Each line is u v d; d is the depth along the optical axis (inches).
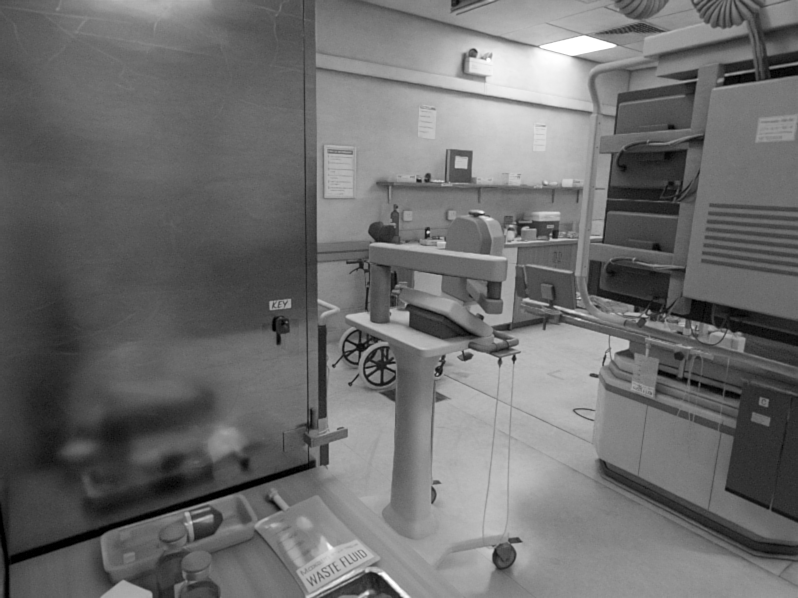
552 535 88.36
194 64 30.86
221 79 31.88
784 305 51.79
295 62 34.34
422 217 203.23
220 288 34.20
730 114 54.93
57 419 30.11
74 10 27.11
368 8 173.99
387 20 178.87
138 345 31.92
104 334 30.72
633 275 73.16
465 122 206.98
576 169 252.20
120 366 31.55
